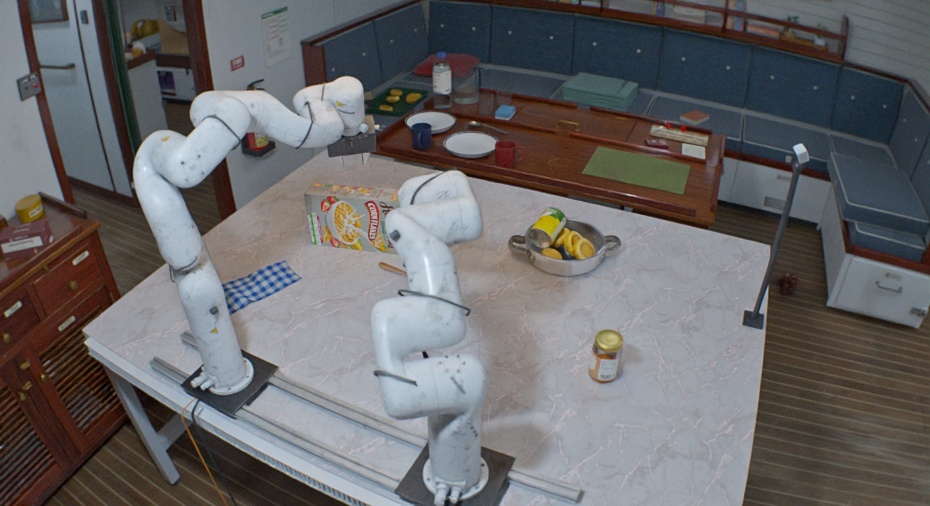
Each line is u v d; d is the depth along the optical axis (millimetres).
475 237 1119
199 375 1350
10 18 1645
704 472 1151
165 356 1448
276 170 3379
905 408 2098
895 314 2520
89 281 1836
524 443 1248
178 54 4948
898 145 3086
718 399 1324
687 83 3803
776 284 2904
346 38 3567
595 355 1356
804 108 3509
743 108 3758
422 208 1107
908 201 2524
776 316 2691
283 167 3432
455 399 950
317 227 1853
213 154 1033
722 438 1224
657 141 2536
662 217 3010
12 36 1678
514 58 4250
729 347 1473
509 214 2039
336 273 1766
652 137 2618
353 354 1482
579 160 2414
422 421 1303
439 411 956
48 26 3196
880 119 3285
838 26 3228
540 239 1812
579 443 1242
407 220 1057
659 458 1194
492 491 1104
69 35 3127
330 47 3444
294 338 1527
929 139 2585
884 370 2311
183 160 990
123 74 3197
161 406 2236
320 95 1283
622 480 1152
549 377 1413
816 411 2164
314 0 3295
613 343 1339
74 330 1811
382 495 1136
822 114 3466
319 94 1284
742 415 1275
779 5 3354
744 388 1347
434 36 4436
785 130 3483
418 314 979
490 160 2413
